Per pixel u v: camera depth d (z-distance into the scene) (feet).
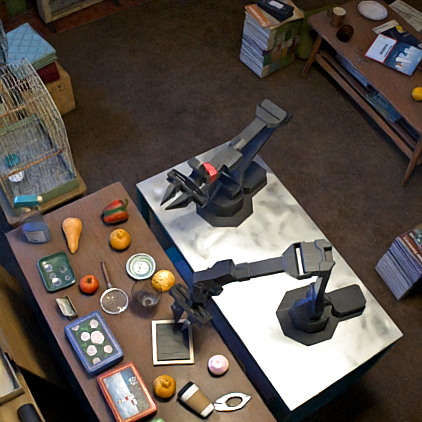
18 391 6.200
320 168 10.504
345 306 6.214
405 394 8.357
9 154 7.468
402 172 10.565
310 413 7.740
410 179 10.490
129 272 6.336
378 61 9.935
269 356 6.061
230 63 11.811
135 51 11.874
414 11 11.713
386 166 10.616
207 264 6.601
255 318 6.284
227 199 6.755
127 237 6.444
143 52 11.867
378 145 10.872
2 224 9.554
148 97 11.201
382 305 9.130
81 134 10.643
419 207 10.171
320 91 11.530
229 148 6.142
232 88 11.435
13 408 6.245
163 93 11.274
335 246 9.664
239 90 11.416
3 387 6.356
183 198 5.777
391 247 8.780
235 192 6.602
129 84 11.363
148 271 6.403
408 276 8.665
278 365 6.013
